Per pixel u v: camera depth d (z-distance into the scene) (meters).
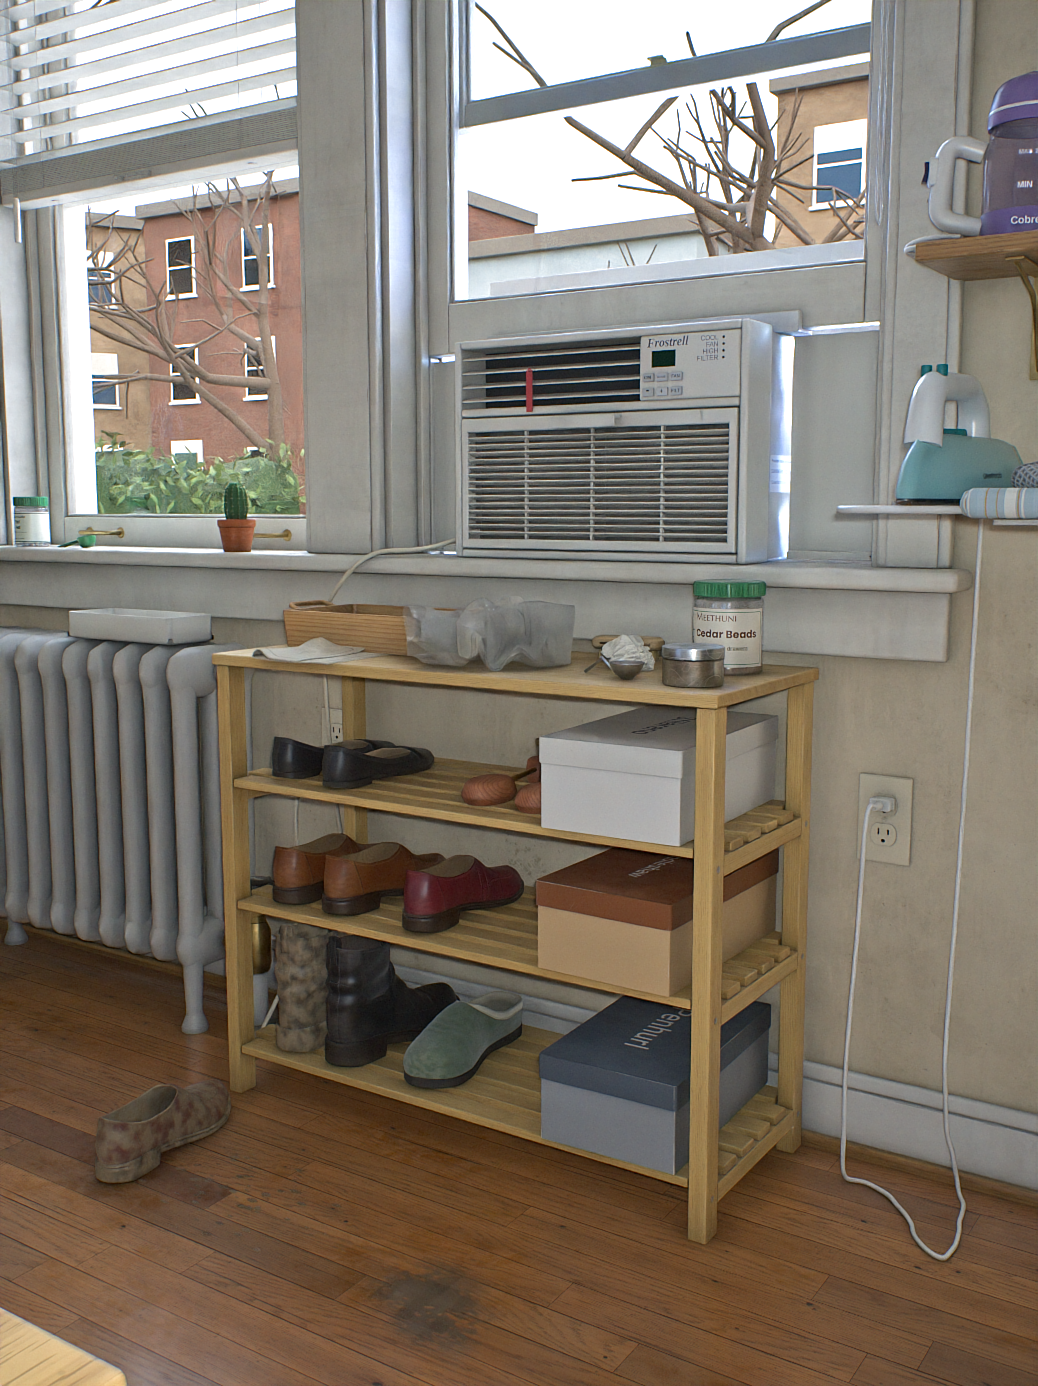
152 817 2.208
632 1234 1.608
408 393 2.145
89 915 2.335
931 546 1.652
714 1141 1.583
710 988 1.543
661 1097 1.591
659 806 1.551
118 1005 2.345
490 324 2.094
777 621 1.779
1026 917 1.663
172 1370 1.355
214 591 2.344
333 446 2.153
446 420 2.182
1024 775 1.645
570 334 1.871
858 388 1.809
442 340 2.147
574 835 1.622
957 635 1.671
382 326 2.103
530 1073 1.893
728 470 1.763
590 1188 1.716
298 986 1.941
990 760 1.666
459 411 1.987
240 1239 1.597
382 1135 1.861
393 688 2.172
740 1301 1.472
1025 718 1.637
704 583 1.657
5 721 2.397
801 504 1.871
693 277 1.909
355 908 1.879
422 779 1.940
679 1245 1.584
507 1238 1.599
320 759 1.952
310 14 2.081
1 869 2.478
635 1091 1.609
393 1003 1.959
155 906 2.228
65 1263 1.546
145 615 2.352
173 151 2.314
